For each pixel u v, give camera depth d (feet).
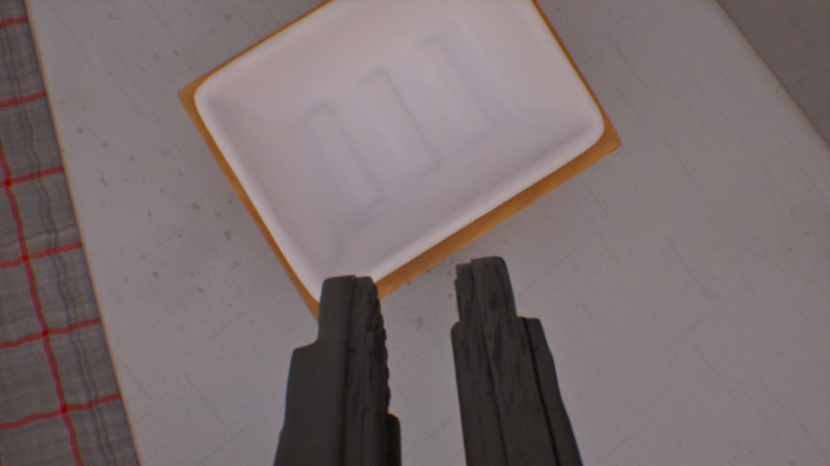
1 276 0.904
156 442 0.908
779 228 0.939
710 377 0.931
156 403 0.910
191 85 0.801
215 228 0.918
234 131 0.772
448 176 0.849
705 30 0.943
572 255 0.930
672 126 0.938
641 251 0.932
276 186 0.783
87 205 0.914
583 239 0.931
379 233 0.814
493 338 0.420
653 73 0.939
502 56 0.829
